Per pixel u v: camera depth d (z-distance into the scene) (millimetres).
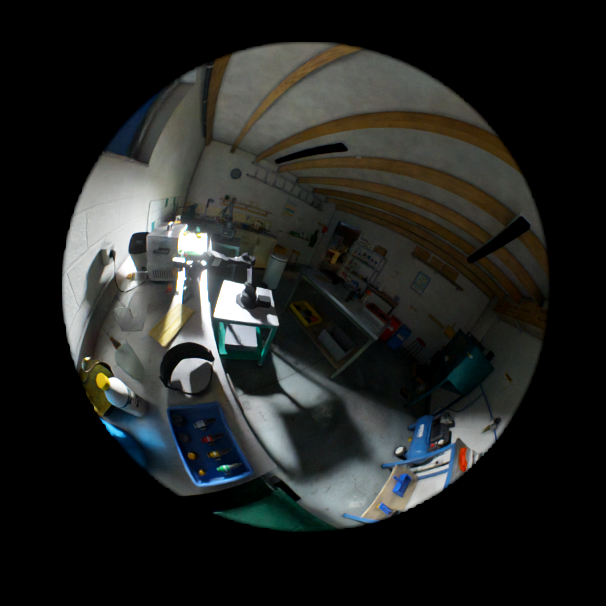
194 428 158
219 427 204
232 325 1212
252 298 986
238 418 261
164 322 364
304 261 4790
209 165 1539
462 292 1689
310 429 832
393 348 2594
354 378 1590
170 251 471
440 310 2080
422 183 863
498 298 831
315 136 846
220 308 835
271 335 1015
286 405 998
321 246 4630
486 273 978
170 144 305
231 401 300
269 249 3025
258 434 649
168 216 1008
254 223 2698
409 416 1073
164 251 446
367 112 393
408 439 711
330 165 1404
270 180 2498
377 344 2575
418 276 2491
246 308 962
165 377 186
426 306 2340
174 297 498
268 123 835
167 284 478
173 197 968
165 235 424
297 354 1642
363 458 563
